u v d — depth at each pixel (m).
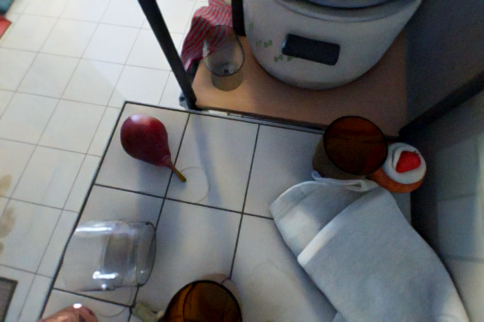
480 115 0.286
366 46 0.305
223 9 0.470
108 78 1.426
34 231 1.143
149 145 0.338
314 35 0.289
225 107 0.415
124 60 1.467
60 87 1.411
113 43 1.513
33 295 1.052
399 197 0.360
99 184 0.375
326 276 0.302
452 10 0.366
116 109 1.355
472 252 0.265
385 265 0.317
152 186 0.372
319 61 0.294
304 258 0.303
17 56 1.495
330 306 0.315
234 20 0.407
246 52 0.454
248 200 0.363
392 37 0.318
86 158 1.261
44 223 1.154
